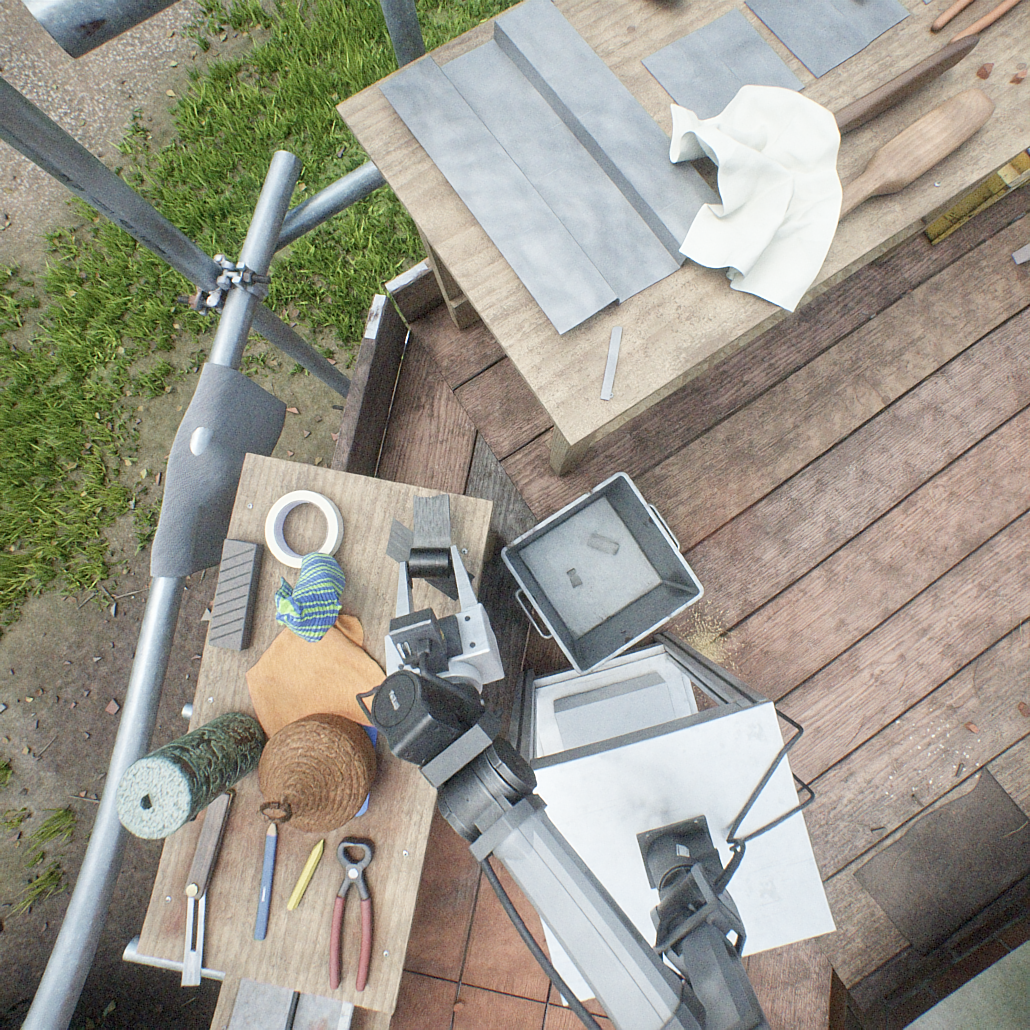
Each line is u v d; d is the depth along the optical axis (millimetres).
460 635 581
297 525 783
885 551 1434
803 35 748
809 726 1384
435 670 542
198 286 840
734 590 1435
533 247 688
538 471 1488
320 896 718
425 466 1498
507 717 1412
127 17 532
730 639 1419
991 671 1385
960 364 1492
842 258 706
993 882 1321
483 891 1356
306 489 789
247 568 752
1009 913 1392
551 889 407
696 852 678
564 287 680
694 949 524
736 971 481
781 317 1295
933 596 1415
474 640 573
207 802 608
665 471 1479
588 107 712
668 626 1429
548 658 1428
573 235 717
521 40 729
